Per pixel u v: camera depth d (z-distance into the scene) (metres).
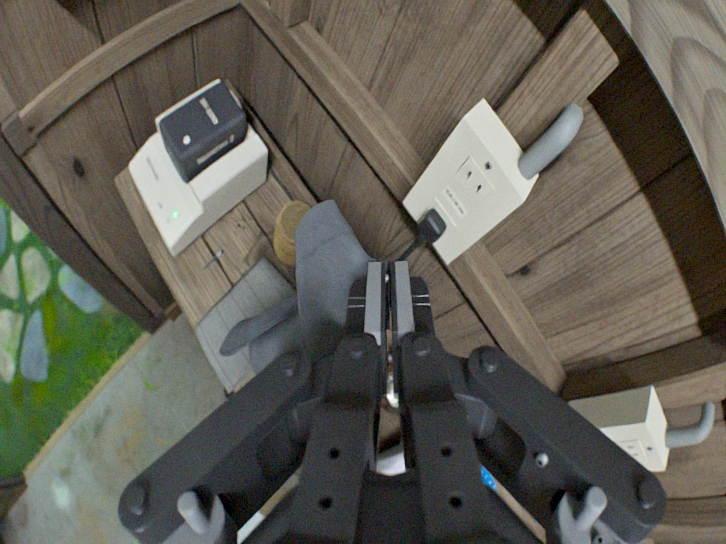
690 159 0.184
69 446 0.852
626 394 0.275
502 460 0.079
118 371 1.009
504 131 0.254
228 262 0.478
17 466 0.714
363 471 0.058
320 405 0.068
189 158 0.382
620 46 0.164
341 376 0.081
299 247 0.170
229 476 0.066
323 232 0.147
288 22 0.399
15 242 0.927
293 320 0.204
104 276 0.641
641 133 0.212
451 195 0.289
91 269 0.583
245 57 0.570
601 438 0.058
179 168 0.387
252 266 0.477
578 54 0.191
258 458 0.084
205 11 0.408
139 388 1.030
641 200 0.237
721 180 0.133
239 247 0.490
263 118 0.681
